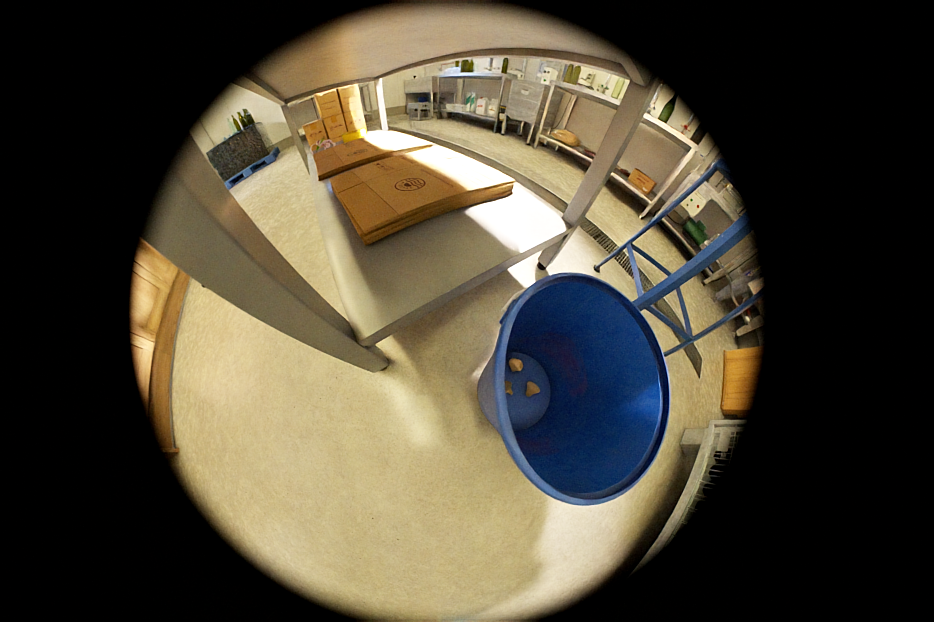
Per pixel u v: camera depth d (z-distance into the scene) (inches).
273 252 4.84
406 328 21.74
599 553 7.93
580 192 14.72
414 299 12.58
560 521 11.43
